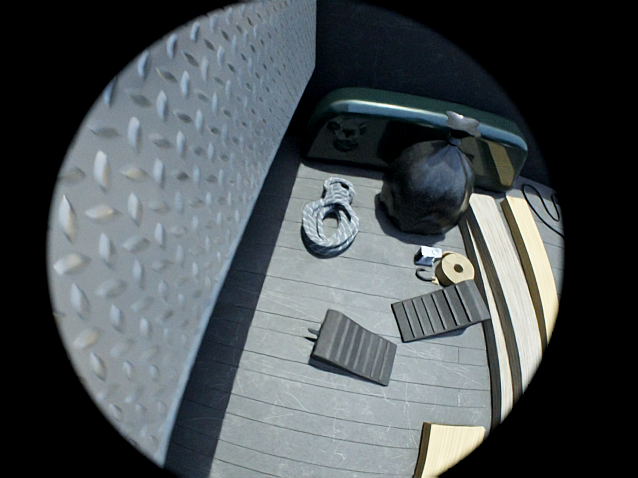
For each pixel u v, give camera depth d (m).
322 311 0.576
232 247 0.321
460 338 0.534
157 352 0.189
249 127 0.301
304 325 0.561
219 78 0.207
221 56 0.199
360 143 0.733
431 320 0.518
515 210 0.694
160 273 0.182
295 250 0.668
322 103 0.696
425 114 0.618
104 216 0.122
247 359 0.522
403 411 0.460
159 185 0.164
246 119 0.287
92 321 0.122
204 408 0.466
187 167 0.193
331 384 0.495
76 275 0.108
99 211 0.118
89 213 0.112
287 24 0.347
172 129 0.164
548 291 0.546
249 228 0.707
